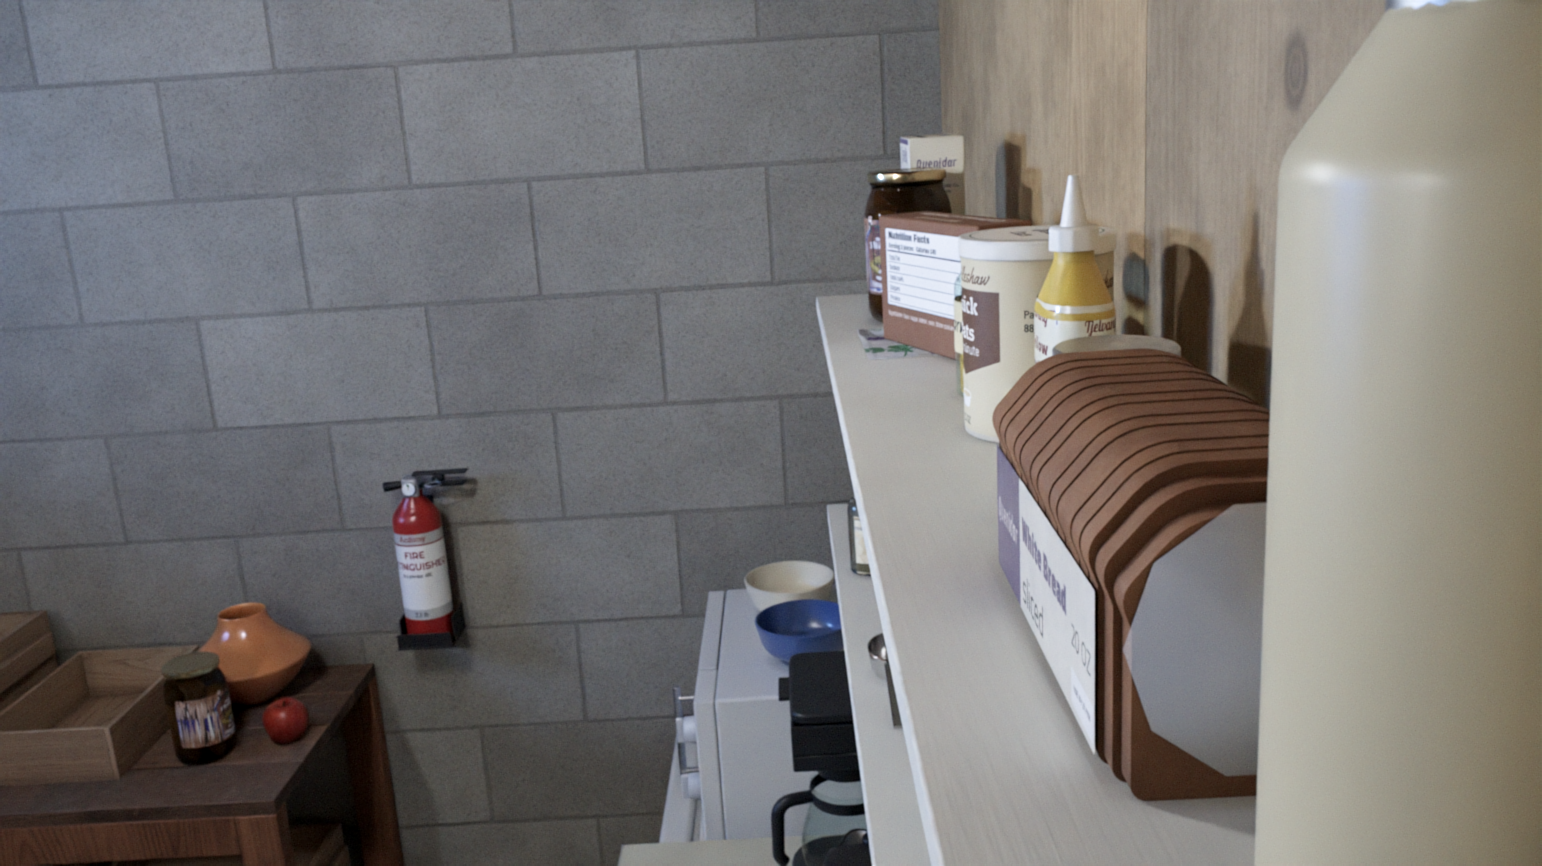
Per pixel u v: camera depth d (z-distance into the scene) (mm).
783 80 2130
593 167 2168
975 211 1827
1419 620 259
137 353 2254
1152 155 947
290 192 2183
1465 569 251
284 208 2189
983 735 481
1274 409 290
